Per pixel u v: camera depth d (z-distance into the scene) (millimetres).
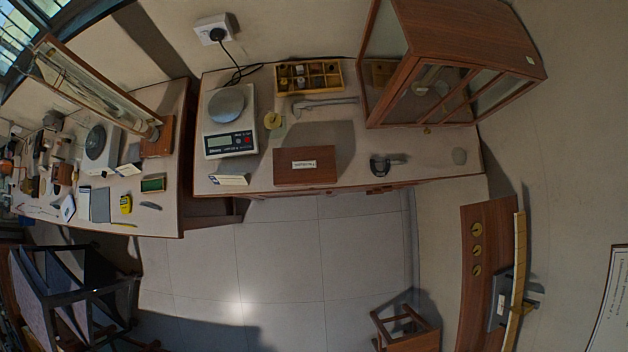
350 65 812
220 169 738
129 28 484
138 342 1193
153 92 807
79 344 764
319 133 759
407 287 1430
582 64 235
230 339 1355
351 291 1436
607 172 203
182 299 1415
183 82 811
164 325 1357
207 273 1464
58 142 745
